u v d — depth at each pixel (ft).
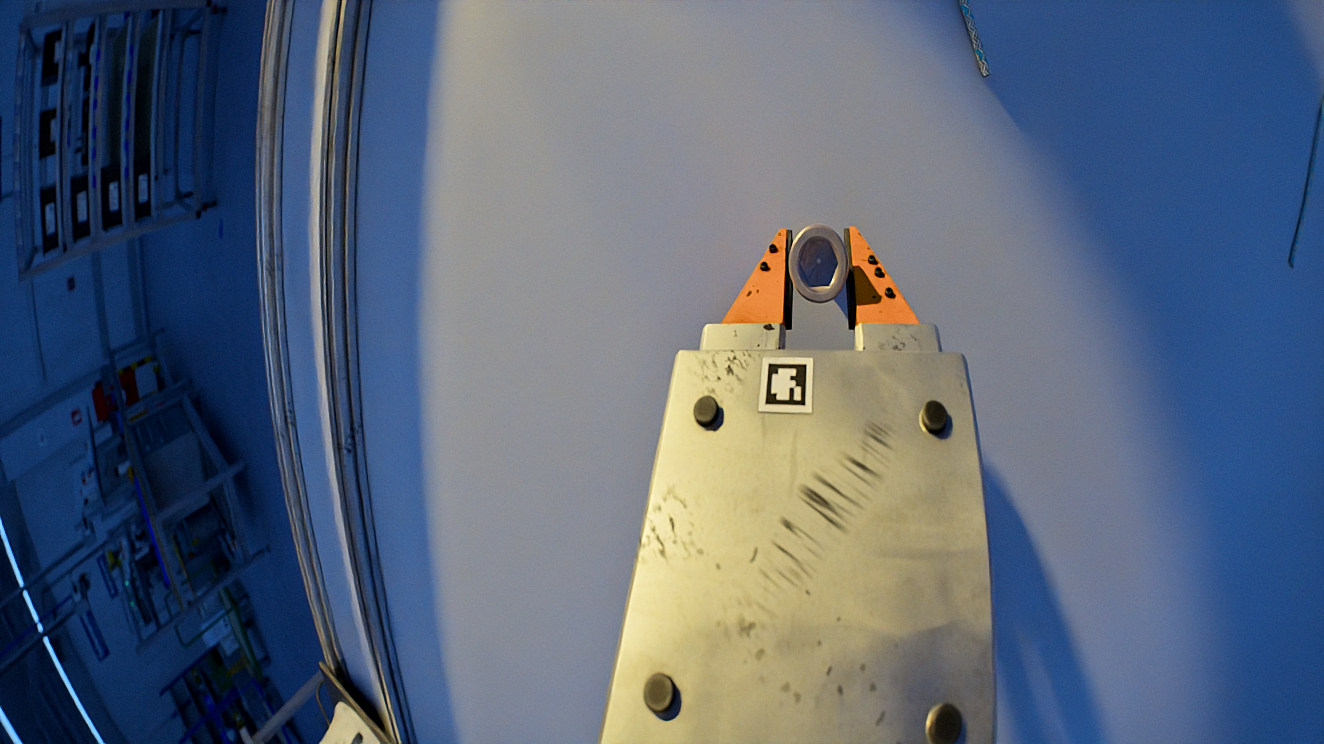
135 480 5.650
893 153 0.472
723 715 0.236
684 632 0.268
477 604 0.961
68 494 8.624
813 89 0.488
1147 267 0.350
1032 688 0.539
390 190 0.769
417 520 0.974
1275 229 0.190
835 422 0.304
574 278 0.668
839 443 0.296
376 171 0.773
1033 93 0.377
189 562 10.745
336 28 0.656
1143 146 0.316
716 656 0.255
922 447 0.274
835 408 0.310
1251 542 0.287
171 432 7.269
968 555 0.230
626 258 0.631
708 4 0.503
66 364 8.248
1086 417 0.434
